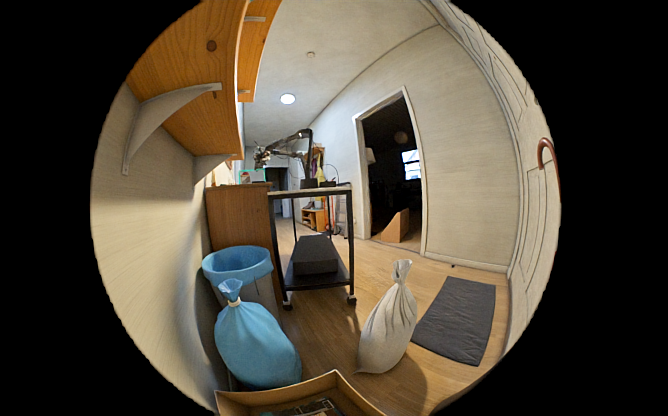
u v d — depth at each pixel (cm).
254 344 20.6
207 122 28.0
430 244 123.6
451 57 50.2
